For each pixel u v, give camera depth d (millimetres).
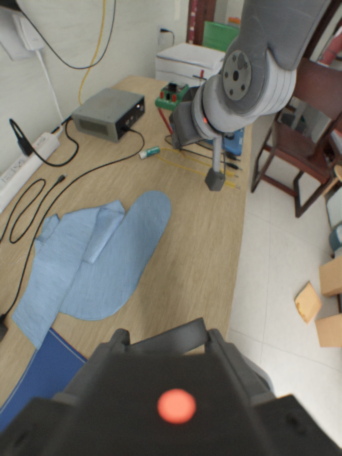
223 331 188
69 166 308
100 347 83
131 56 582
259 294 935
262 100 115
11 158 295
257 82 108
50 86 313
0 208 234
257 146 1722
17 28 228
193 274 222
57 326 173
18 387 132
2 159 275
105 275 209
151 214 261
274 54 92
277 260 1054
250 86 114
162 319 191
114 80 551
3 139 265
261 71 102
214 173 220
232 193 301
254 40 93
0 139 259
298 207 1243
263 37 88
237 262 234
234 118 154
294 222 1232
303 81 905
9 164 294
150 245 235
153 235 243
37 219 243
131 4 453
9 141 278
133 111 359
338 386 671
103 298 195
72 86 394
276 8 75
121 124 333
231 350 84
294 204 1334
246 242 1107
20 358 146
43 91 316
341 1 1503
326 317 827
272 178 1385
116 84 537
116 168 311
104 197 275
